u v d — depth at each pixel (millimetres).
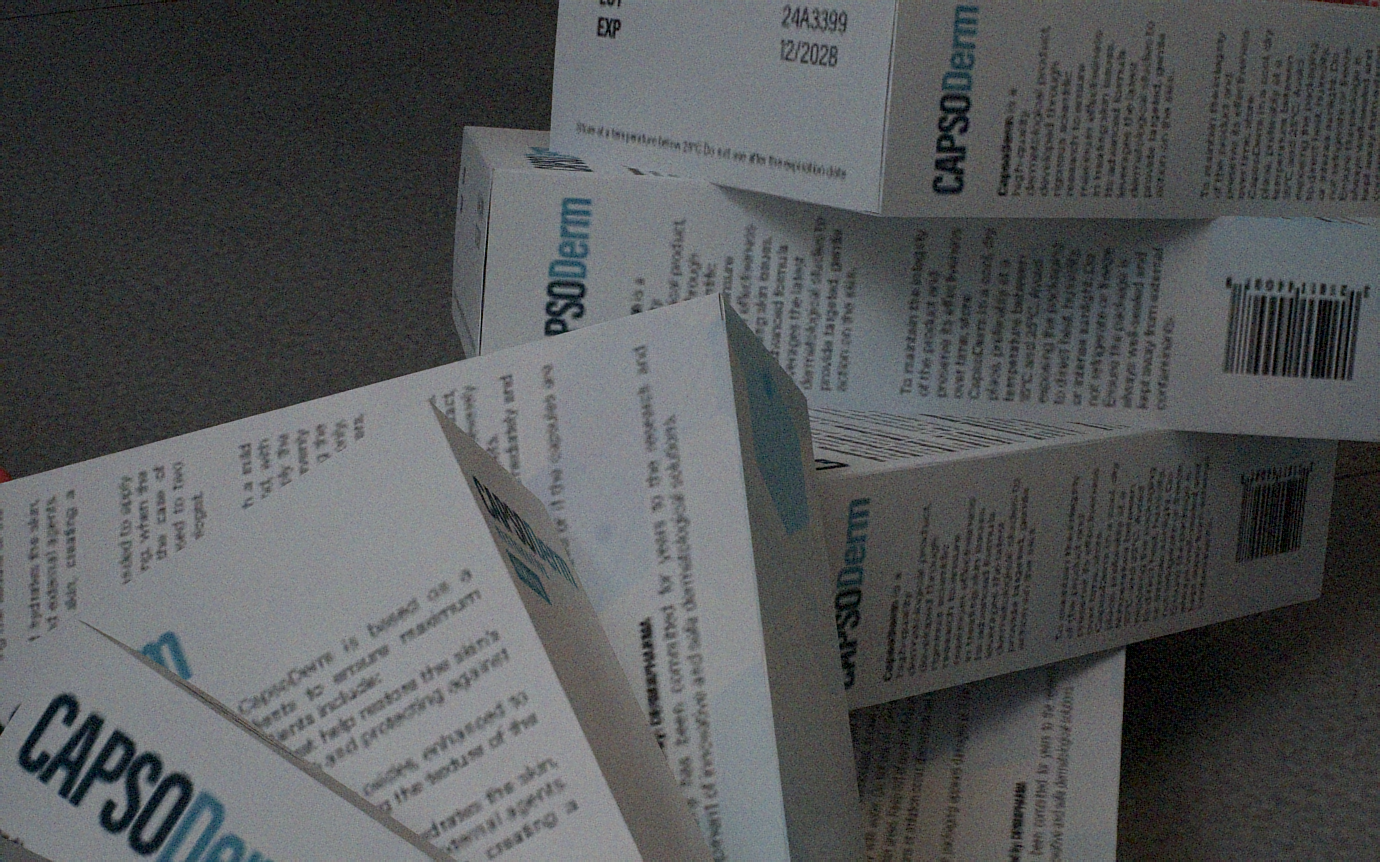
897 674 431
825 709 381
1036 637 457
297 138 718
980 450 442
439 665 335
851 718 460
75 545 402
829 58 437
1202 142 467
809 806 363
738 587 365
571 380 385
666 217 461
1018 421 472
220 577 350
